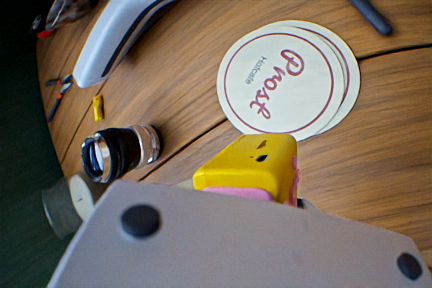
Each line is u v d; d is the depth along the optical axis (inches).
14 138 11.26
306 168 6.63
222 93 6.30
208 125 7.28
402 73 3.74
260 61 5.23
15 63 8.05
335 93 4.93
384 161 5.39
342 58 4.27
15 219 12.21
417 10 2.00
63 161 13.36
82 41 6.87
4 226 11.34
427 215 5.43
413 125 4.43
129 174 10.40
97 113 8.84
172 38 5.71
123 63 7.05
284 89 5.48
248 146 3.01
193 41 5.58
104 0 4.70
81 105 9.56
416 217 5.64
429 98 3.73
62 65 8.47
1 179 10.81
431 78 3.34
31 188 13.38
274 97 5.74
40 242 14.08
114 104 8.53
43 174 14.27
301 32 4.19
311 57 4.58
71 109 10.15
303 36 4.25
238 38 5.06
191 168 8.56
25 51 8.37
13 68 8.17
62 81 8.76
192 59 6.04
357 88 4.61
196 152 8.08
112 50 5.24
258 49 5.00
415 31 2.63
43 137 13.84
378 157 5.42
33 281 13.25
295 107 5.66
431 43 2.61
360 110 4.97
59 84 9.52
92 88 8.55
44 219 14.45
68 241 16.17
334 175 6.33
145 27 5.63
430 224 5.49
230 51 5.34
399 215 5.90
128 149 7.00
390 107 4.50
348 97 4.87
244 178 2.41
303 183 6.92
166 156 8.82
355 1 2.68
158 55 6.33
